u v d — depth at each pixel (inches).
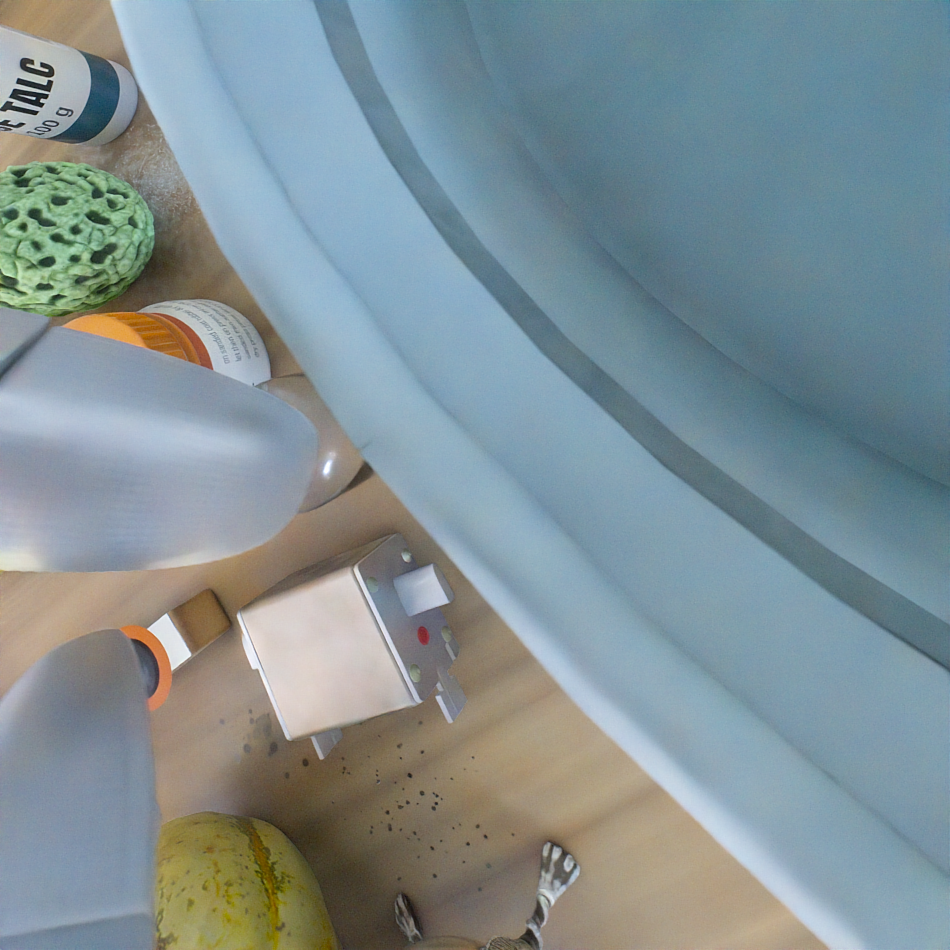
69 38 12.98
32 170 9.89
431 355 3.14
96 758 2.10
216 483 2.52
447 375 3.10
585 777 7.59
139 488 2.40
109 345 2.76
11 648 11.46
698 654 2.39
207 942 6.74
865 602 3.33
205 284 10.78
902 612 3.39
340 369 2.62
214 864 7.50
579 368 4.13
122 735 2.20
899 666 2.95
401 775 8.44
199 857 7.59
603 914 7.34
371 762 8.62
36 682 2.39
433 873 8.13
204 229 10.94
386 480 2.52
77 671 2.44
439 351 3.22
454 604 8.45
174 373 2.74
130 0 3.39
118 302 11.51
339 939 8.49
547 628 2.17
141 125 11.86
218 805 9.44
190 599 9.61
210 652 9.83
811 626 2.94
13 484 2.27
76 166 10.42
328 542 9.28
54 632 11.11
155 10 3.36
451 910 7.99
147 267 11.34
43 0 13.47
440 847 8.14
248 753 9.36
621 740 2.08
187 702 9.88
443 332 3.40
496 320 3.96
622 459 3.44
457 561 2.37
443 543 2.40
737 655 2.49
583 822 7.54
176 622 9.21
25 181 9.87
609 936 7.29
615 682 2.08
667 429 4.13
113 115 11.49
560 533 2.37
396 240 3.88
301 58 4.51
